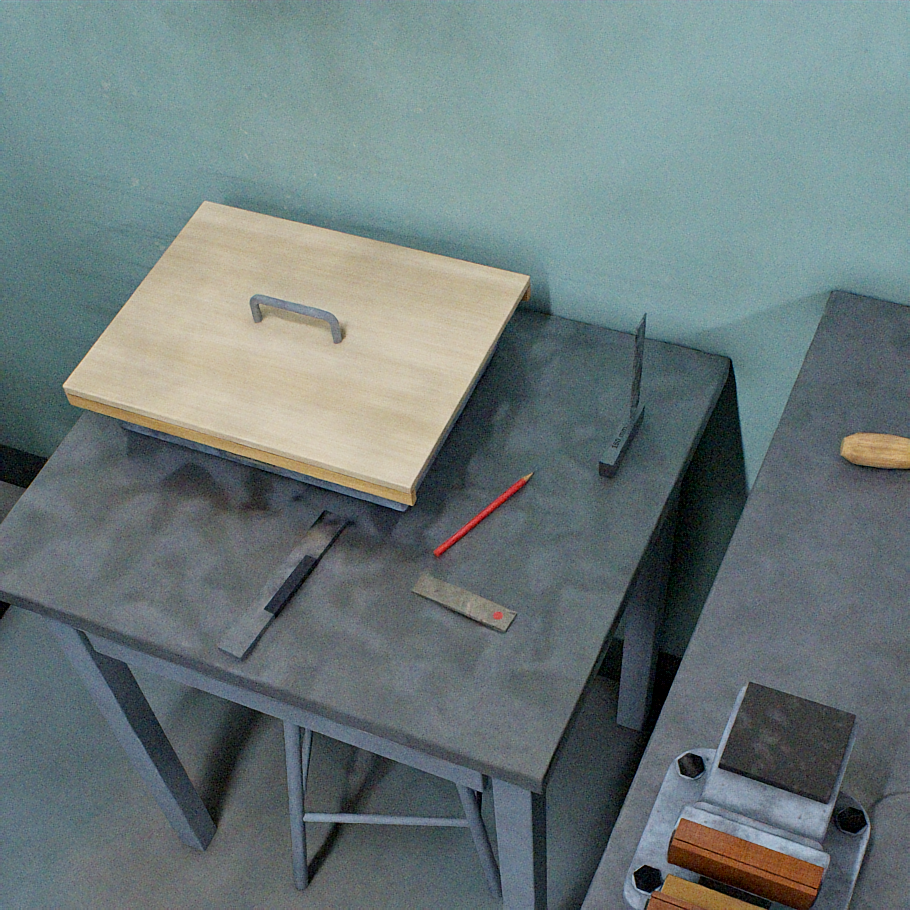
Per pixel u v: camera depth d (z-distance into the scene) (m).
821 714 0.921
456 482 1.366
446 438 1.396
